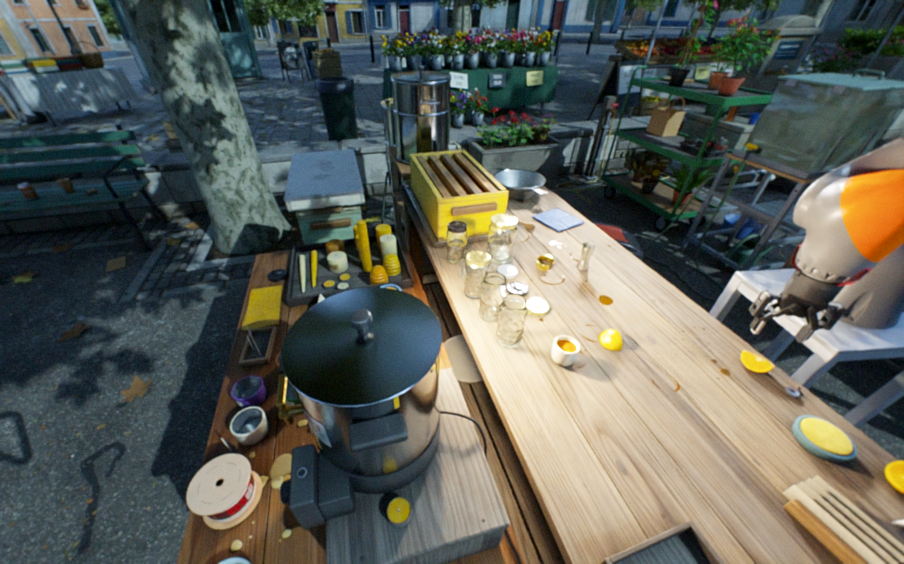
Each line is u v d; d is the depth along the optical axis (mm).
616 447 694
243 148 2588
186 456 1540
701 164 2614
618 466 665
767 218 2189
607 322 972
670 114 3050
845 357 990
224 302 2356
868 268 632
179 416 1692
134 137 2798
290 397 874
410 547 520
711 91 2637
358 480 536
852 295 1033
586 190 3802
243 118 2571
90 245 2941
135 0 1941
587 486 637
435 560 584
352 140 3602
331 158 1734
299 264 1307
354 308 529
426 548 519
